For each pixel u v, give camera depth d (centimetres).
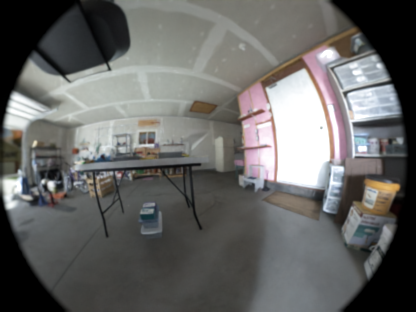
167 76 136.4
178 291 15.6
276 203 97.5
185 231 71.7
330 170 44.9
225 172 393.3
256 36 40.4
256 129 182.1
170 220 87.8
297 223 48.6
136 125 295.6
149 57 75.9
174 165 65.7
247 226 71.1
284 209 79.2
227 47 72.7
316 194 66.2
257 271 23.6
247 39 50.1
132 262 26.1
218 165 421.0
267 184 163.3
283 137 124.5
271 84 115.8
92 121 178.7
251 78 140.7
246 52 75.8
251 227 68.2
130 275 16.3
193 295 14.1
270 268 22.1
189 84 175.5
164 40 52.3
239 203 122.4
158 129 335.9
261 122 165.0
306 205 65.5
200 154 412.5
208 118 412.5
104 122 225.7
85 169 30.8
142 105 226.2
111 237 38.5
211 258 41.1
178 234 66.7
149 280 18.1
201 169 416.8
